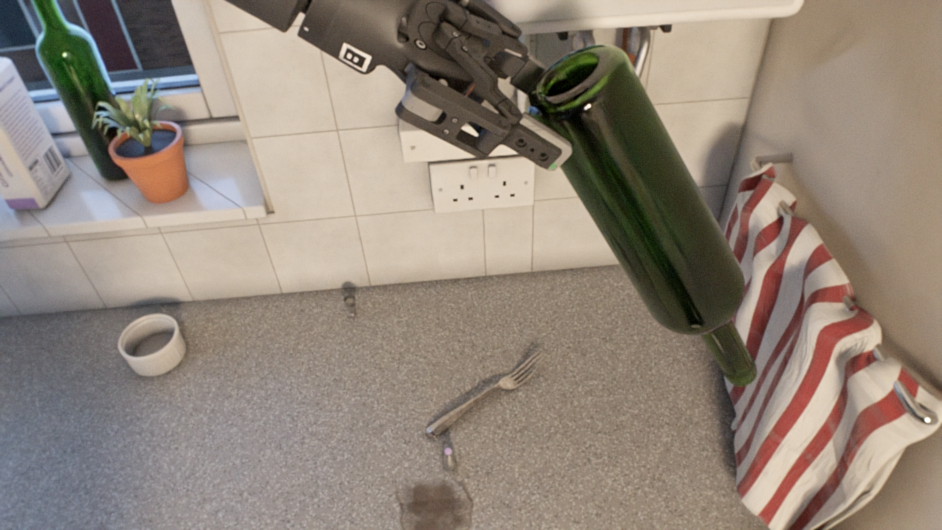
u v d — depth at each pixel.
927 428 0.546
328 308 1.074
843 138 0.702
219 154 1.071
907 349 0.625
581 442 0.873
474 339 1.011
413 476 0.850
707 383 0.929
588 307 1.045
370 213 1.002
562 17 0.519
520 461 0.858
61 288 1.063
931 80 0.561
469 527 0.797
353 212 0.998
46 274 1.040
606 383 0.939
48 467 0.884
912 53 0.581
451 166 0.913
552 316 1.036
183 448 0.897
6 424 0.938
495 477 0.843
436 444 0.883
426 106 0.347
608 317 1.028
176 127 0.967
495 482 0.838
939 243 0.570
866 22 0.642
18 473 0.878
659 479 0.828
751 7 0.525
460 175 0.924
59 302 1.084
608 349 0.983
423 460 0.866
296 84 0.849
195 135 1.088
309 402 0.942
